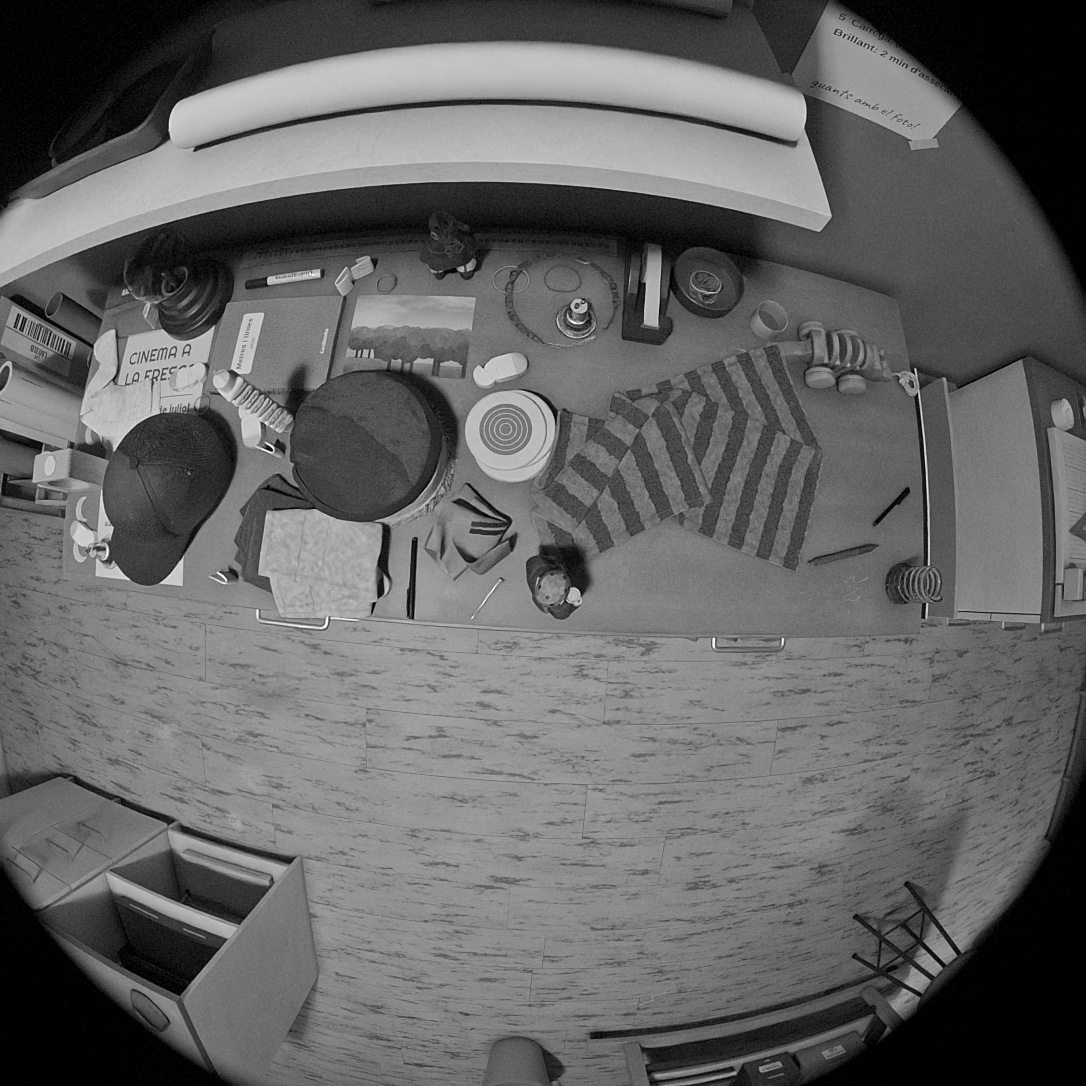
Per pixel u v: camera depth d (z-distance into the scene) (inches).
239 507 29.21
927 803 61.65
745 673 63.45
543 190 27.22
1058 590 28.09
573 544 28.87
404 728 63.02
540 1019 59.49
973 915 59.15
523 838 62.01
